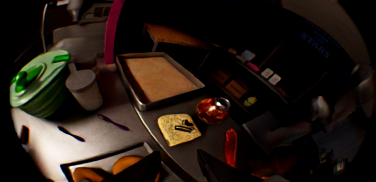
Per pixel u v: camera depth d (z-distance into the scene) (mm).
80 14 167
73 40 264
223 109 243
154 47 622
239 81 1851
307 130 264
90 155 100
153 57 441
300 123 316
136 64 354
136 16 2792
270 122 545
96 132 147
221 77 1918
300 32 987
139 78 308
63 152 58
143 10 2682
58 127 84
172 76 380
